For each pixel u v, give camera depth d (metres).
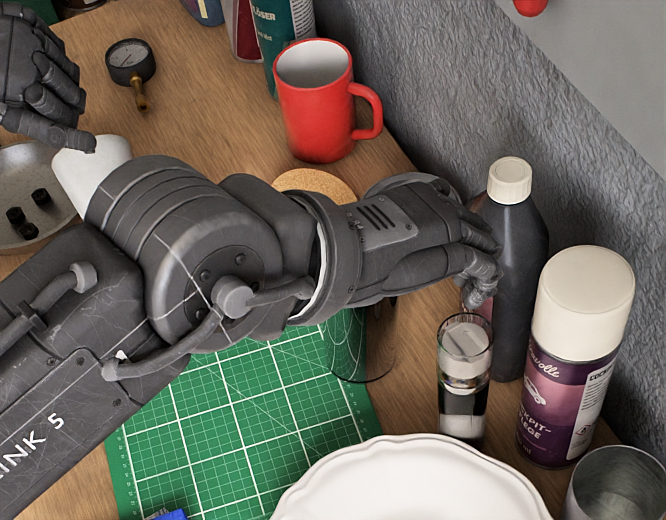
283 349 0.808
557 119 0.636
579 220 0.671
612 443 0.732
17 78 0.540
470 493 0.694
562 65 0.561
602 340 0.575
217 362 0.809
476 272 0.475
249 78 0.997
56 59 0.567
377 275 0.439
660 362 0.650
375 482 0.707
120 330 0.356
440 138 0.848
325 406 0.774
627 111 0.518
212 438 0.770
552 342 0.588
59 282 0.339
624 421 0.746
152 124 0.977
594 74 0.533
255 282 0.375
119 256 0.353
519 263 0.642
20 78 0.541
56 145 0.569
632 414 0.727
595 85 0.537
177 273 0.346
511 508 0.675
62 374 0.349
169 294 0.350
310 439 0.760
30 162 0.946
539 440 0.694
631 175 0.582
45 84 0.562
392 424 0.762
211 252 0.351
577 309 0.554
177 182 0.362
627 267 0.566
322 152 0.903
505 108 0.701
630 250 0.623
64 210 0.914
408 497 0.710
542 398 0.646
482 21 0.675
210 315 0.364
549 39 0.562
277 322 0.412
